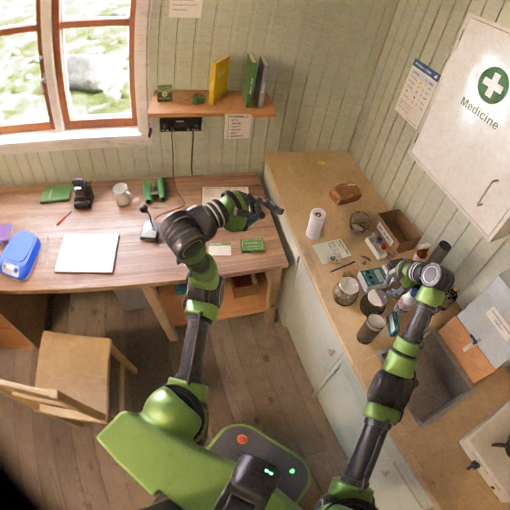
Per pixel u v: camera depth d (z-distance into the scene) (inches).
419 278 31.22
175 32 40.86
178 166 57.32
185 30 41.63
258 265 48.10
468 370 36.66
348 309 41.25
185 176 58.18
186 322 50.95
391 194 63.66
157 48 40.72
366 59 64.22
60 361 25.42
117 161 48.06
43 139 34.90
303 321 52.19
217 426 41.69
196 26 42.46
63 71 33.78
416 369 40.30
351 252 50.70
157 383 43.17
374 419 22.36
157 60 42.01
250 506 8.29
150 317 54.22
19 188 34.11
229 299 59.64
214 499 10.20
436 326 42.97
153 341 50.14
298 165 66.11
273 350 61.05
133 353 45.48
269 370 56.62
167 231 18.07
